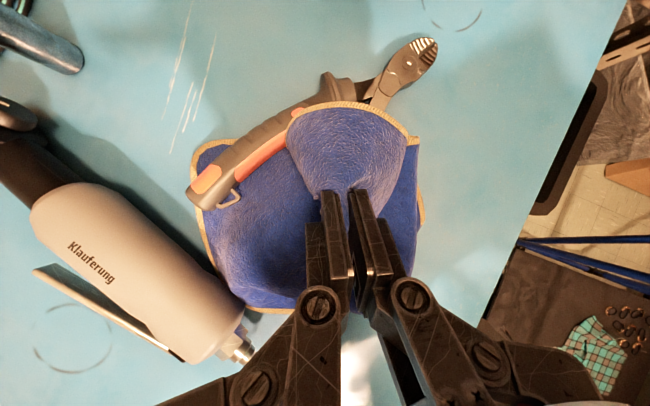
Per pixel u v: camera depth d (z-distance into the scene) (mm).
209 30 157
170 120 158
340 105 116
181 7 154
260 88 163
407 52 161
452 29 173
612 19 185
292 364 53
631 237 768
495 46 177
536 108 185
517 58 180
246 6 158
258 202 148
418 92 174
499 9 176
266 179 155
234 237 143
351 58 167
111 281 123
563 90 186
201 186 136
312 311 62
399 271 77
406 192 155
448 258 187
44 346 161
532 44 180
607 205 1367
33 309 159
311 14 162
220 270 162
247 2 158
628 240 774
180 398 54
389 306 67
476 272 190
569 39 183
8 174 122
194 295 134
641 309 1247
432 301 65
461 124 179
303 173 112
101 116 154
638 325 1267
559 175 218
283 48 162
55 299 160
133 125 156
